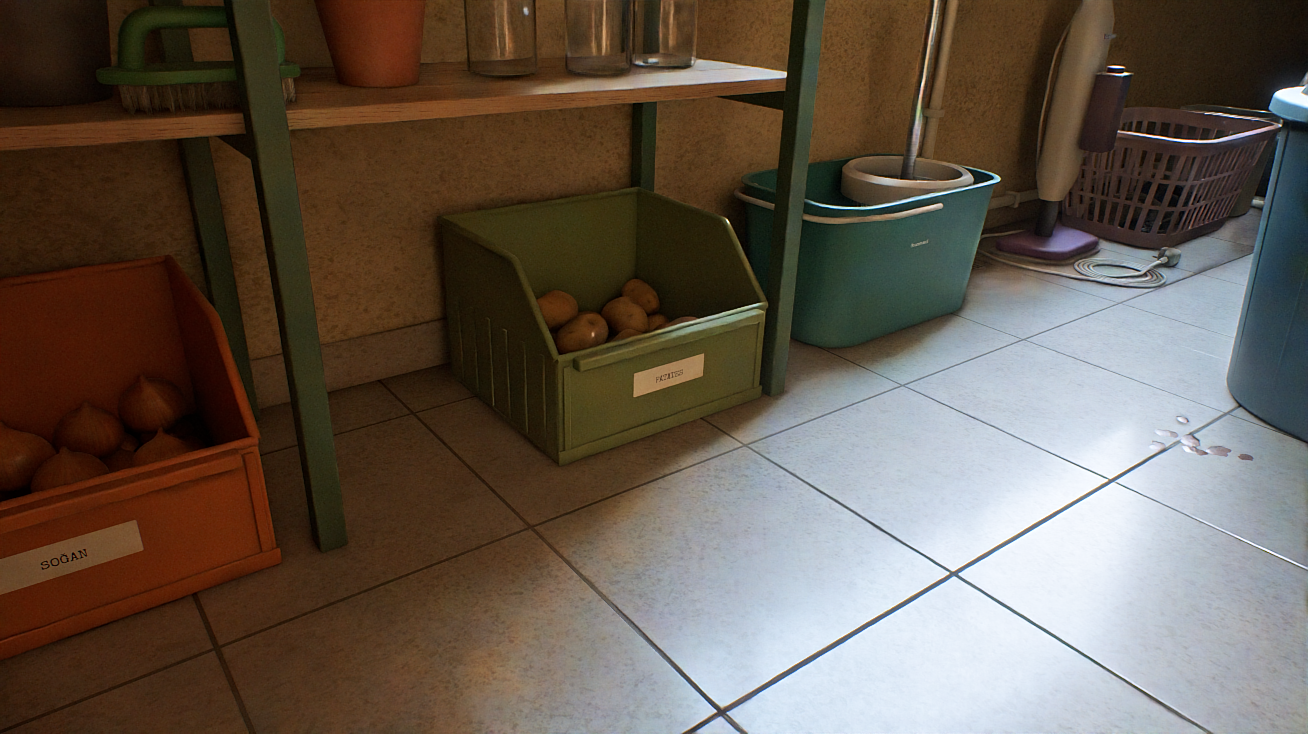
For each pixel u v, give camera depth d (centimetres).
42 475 86.2
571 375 108.3
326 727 74.1
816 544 99.1
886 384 137.5
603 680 79.6
